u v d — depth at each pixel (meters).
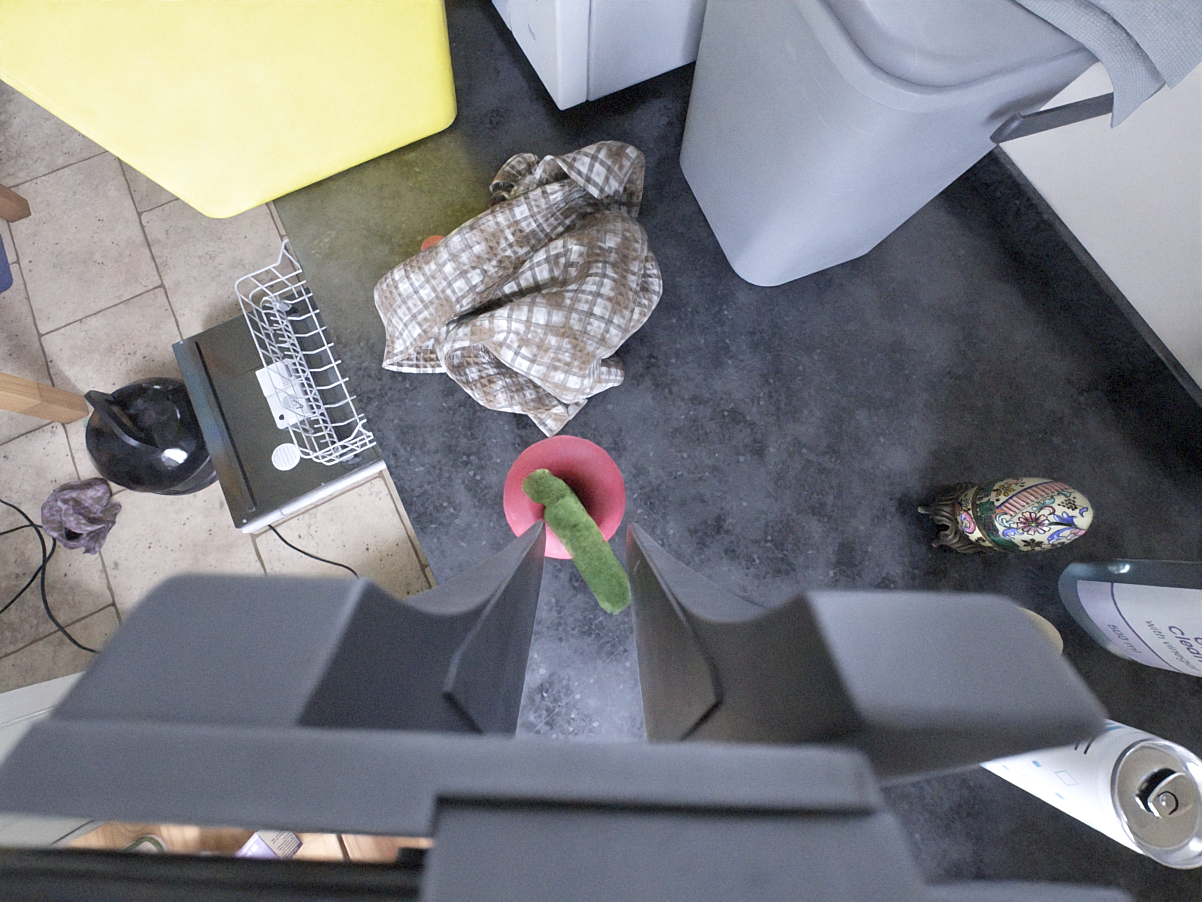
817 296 0.381
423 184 0.396
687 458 0.349
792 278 0.375
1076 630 0.327
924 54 0.181
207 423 1.092
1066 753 0.205
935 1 0.187
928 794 0.302
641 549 0.115
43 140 1.463
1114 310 0.357
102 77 0.258
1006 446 0.357
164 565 1.187
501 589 0.085
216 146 0.324
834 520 0.341
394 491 1.243
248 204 0.378
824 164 0.250
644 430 0.353
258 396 1.110
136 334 1.324
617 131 0.414
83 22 0.235
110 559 1.187
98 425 1.083
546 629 0.319
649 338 0.370
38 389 1.156
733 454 0.350
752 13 0.251
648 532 0.336
